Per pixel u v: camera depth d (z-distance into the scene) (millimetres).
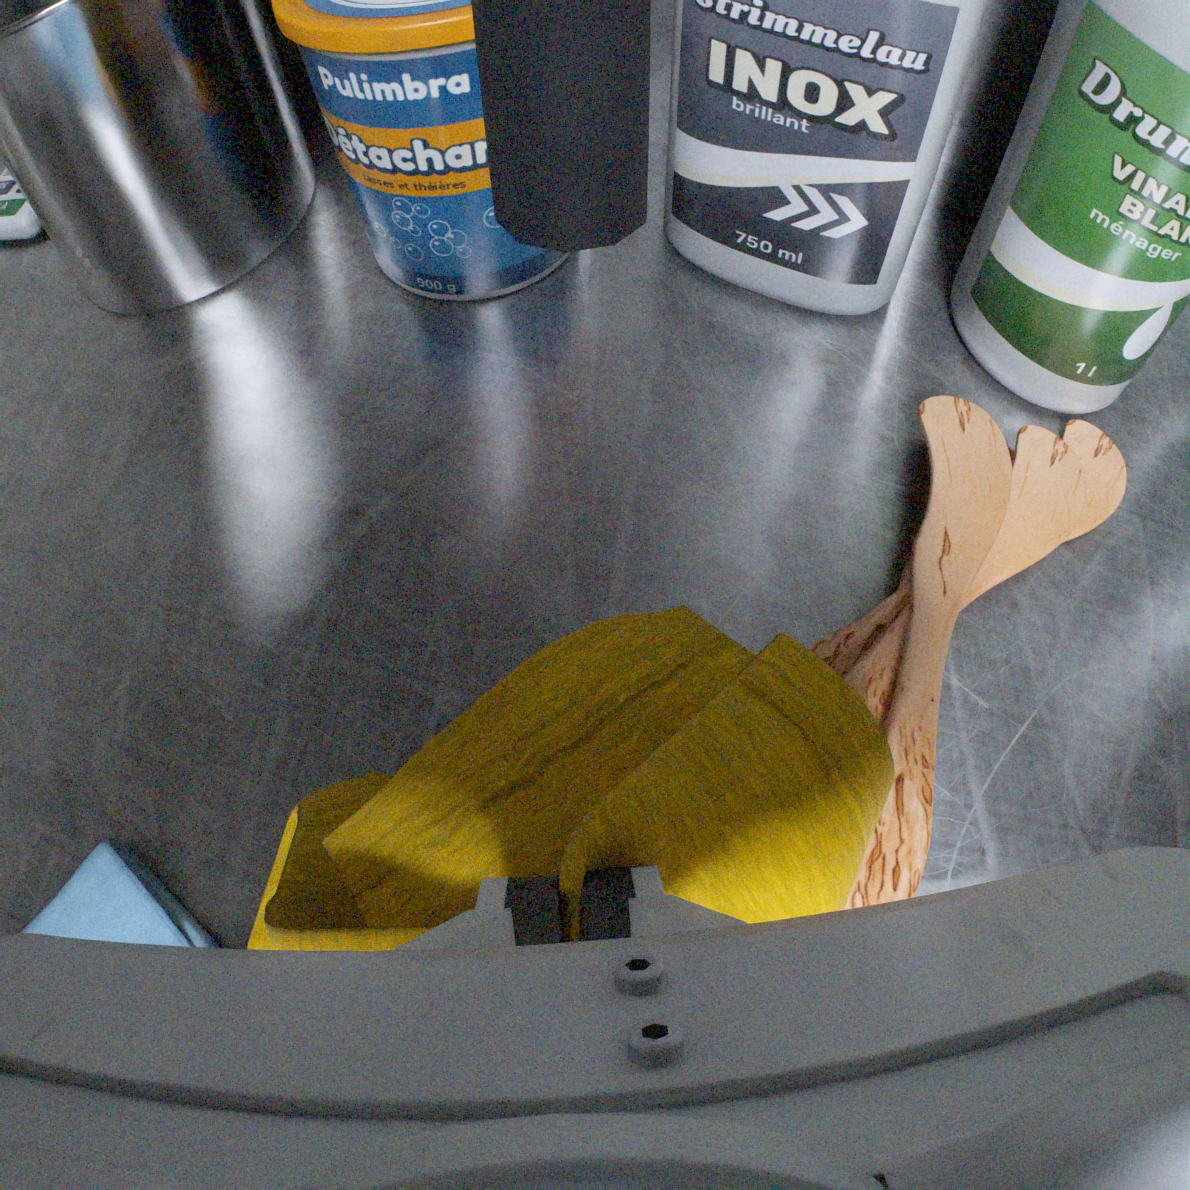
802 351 297
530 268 302
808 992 92
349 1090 79
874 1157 61
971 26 176
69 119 216
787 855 174
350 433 290
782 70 209
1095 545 267
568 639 211
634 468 281
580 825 162
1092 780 238
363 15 192
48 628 268
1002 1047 77
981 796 238
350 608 267
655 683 201
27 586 275
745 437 285
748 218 271
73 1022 87
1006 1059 74
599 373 296
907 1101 72
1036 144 206
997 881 113
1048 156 203
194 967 105
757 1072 78
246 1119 75
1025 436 270
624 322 304
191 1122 73
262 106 272
